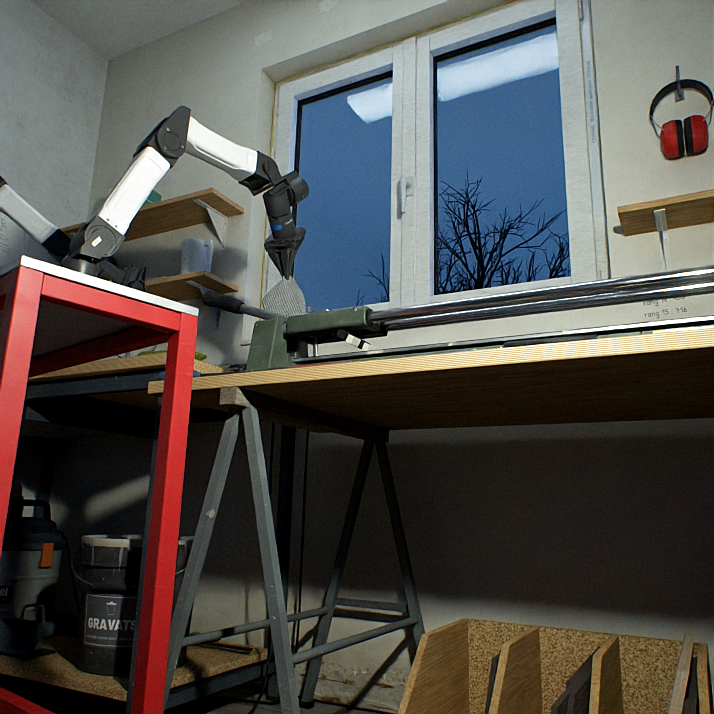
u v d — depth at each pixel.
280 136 2.446
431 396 1.307
